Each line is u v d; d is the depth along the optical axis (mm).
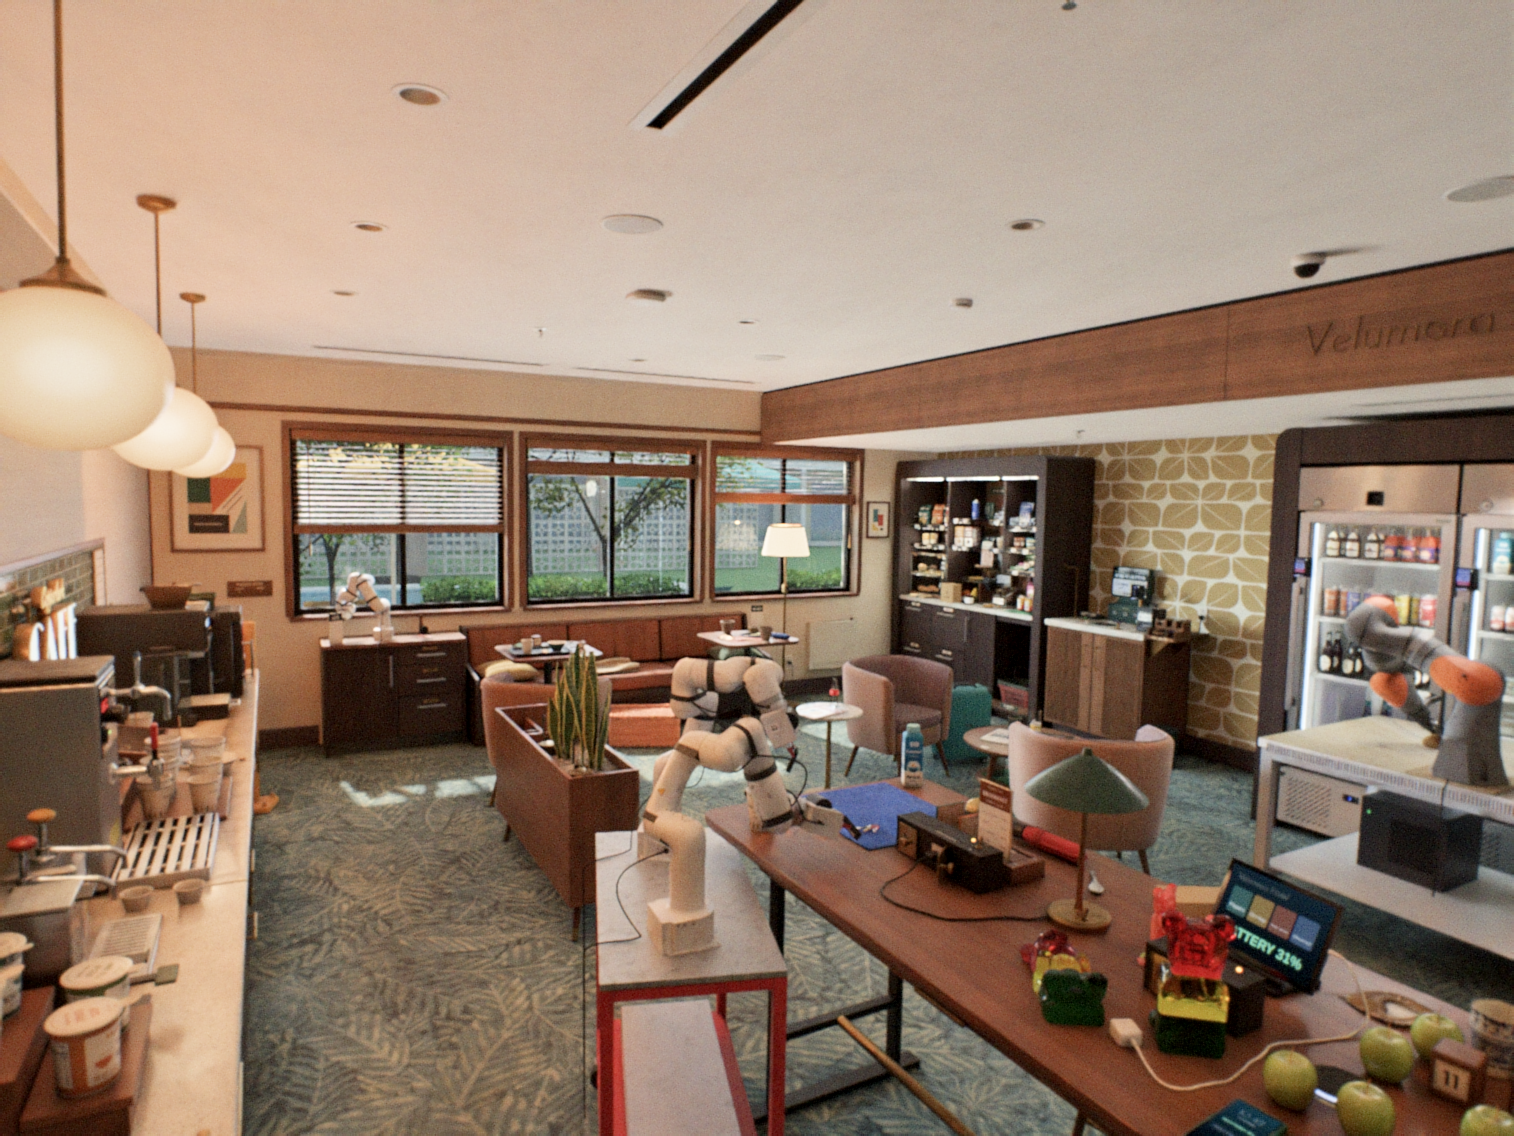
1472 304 3198
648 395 7396
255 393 6045
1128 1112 1323
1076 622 6805
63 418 1444
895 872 2191
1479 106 2022
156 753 2072
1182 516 6514
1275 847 4726
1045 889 2102
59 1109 1178
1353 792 4640
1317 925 1636
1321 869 3858
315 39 1832
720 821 2521
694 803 5313
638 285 3989
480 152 2449
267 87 2054
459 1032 2989
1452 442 4205
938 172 2550
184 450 2869
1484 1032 1400
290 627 6266
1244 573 6104
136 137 2345
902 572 8621
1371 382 3513
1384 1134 1228
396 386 6469
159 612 3377
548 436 7015
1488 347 3159
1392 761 3530
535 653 5946
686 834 1978
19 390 1394
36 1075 1256
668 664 7372
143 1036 1348
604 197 2813
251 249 3448
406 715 6285
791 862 2243
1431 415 4564
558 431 7063
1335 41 1763
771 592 8223
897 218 2978
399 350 5880
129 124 2260
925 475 8220
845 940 3677
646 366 6469
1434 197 2632
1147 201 2751
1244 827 5021
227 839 2288
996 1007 1604
